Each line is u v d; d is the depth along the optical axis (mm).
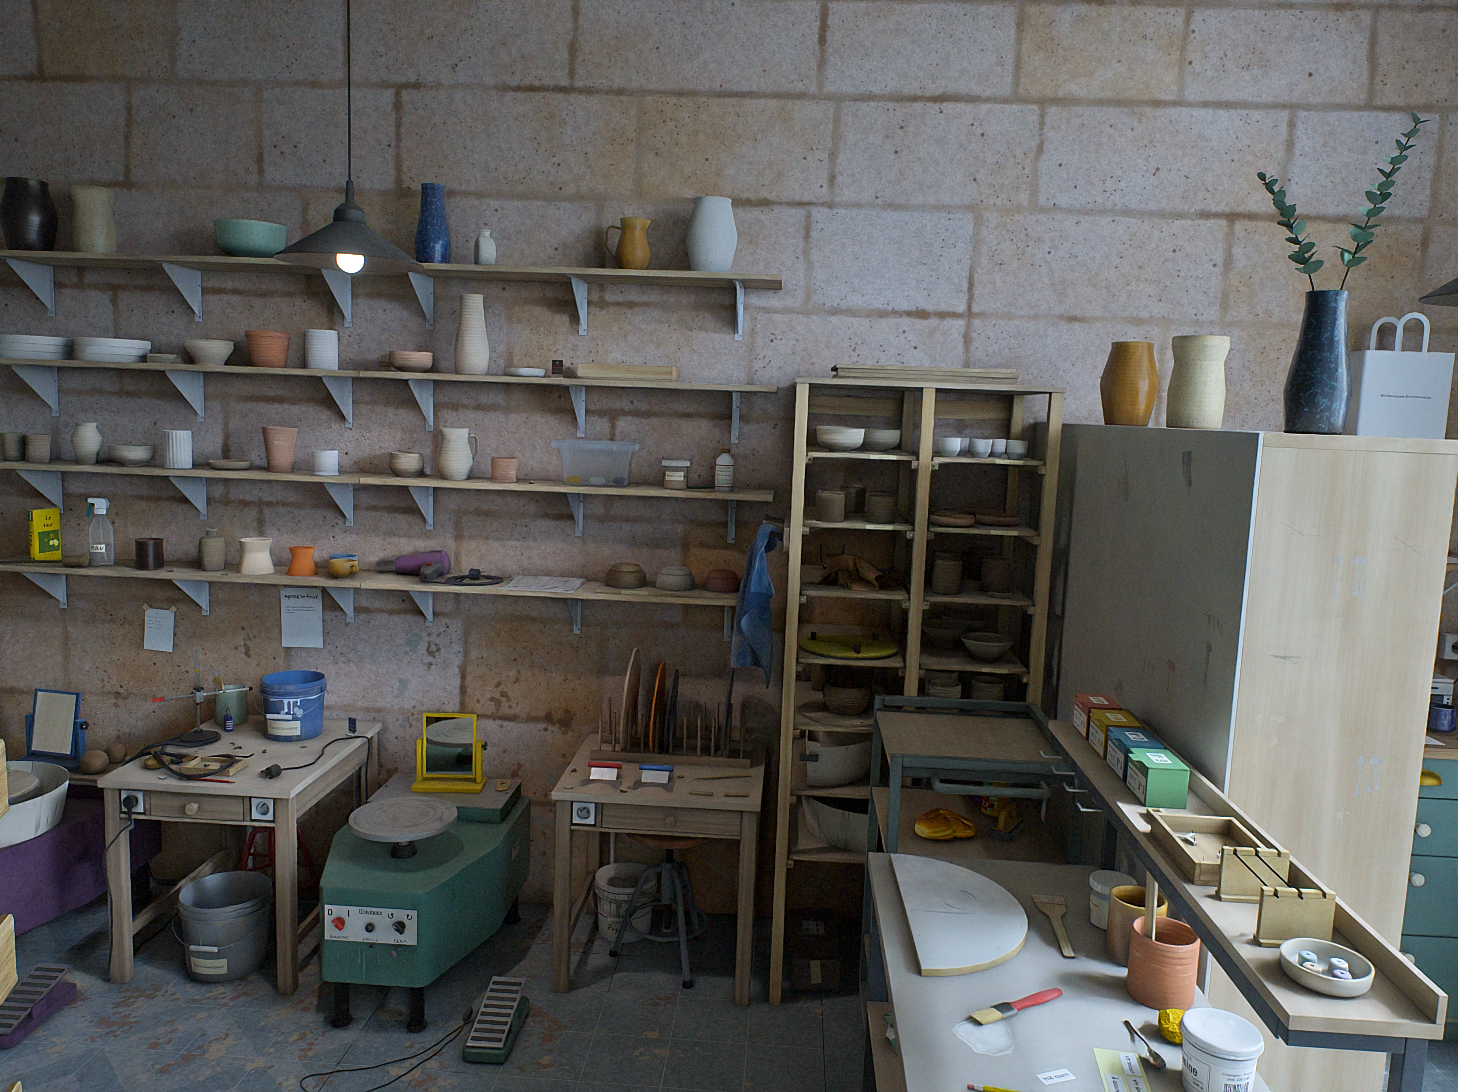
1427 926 3027
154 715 3791
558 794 3123
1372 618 1826
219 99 3513
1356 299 3382
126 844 3149
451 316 3555
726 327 3506
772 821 3707
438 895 2967
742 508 3577
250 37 3483
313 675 3633
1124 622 2473
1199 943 1796
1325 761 1861
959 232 3424
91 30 3511
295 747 3429
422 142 3492
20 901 3136
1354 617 1828
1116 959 1941
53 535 3627
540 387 3568
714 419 3547
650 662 3661
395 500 3643
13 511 3728
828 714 3185
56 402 3664
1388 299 3376
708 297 3499
